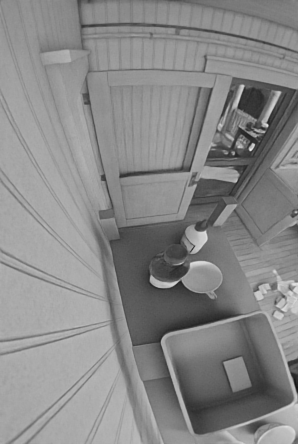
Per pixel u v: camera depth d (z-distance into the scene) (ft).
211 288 1.498
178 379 1.098
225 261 1.776
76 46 1.590
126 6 1.608
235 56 2.745
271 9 1.270
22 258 0.411
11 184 0.416
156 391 1.042
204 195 9.594
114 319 1.466
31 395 0.217
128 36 2.166
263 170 6.425
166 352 0.979
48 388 0.276
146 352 1.236
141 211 7.273
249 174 7.478
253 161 6.801
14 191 0.428
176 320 1.428
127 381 1.035
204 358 1.211
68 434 0.212
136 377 1.473
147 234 1.937
